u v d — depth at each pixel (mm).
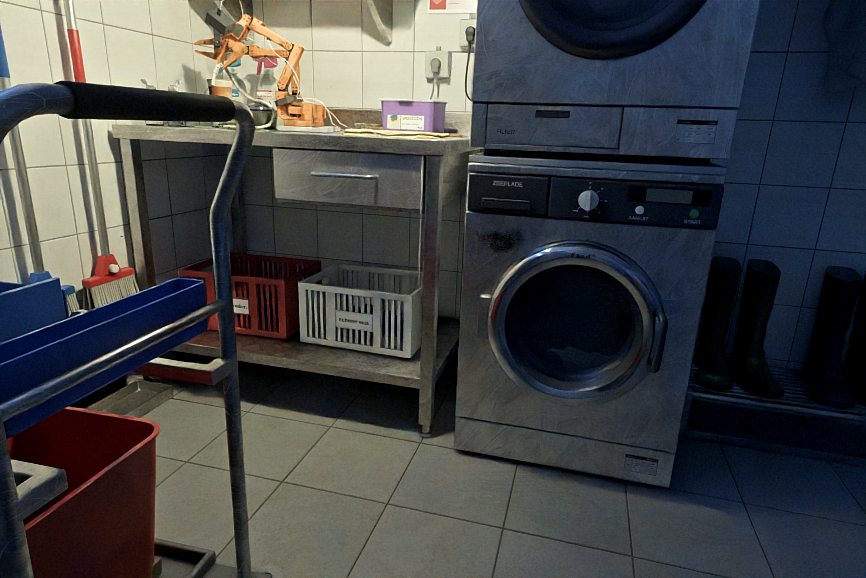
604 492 1522
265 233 2385
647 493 1526
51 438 1030
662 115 1282
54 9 1538
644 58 1259
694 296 1368
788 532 1402
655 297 1354
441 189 1541
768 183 1844
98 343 668
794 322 1937
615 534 1368
